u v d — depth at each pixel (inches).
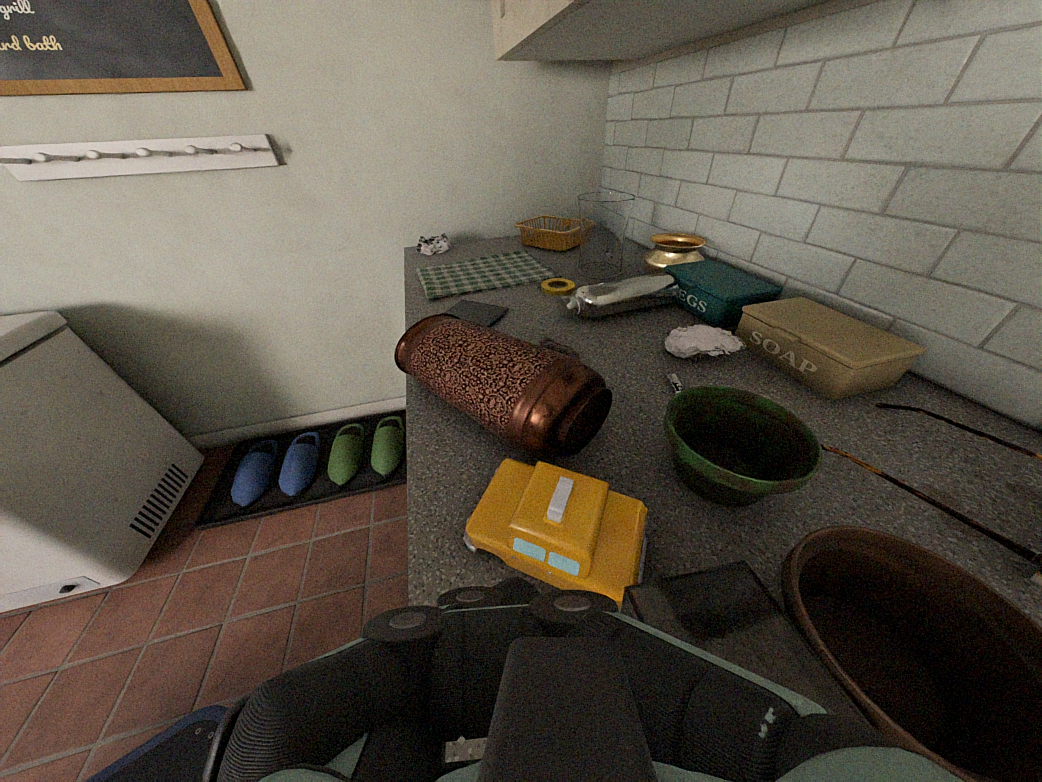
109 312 38.85
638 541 10.23
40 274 35.28
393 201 39.37
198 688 29.50
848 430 15.10
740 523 11.84
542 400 12.43
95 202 33.07
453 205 41.22
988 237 14.59
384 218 40.18
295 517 42.41
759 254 24.91
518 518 9.91
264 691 2.72
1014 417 15.04
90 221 33.81
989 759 6.61
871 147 17.60
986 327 15.20
